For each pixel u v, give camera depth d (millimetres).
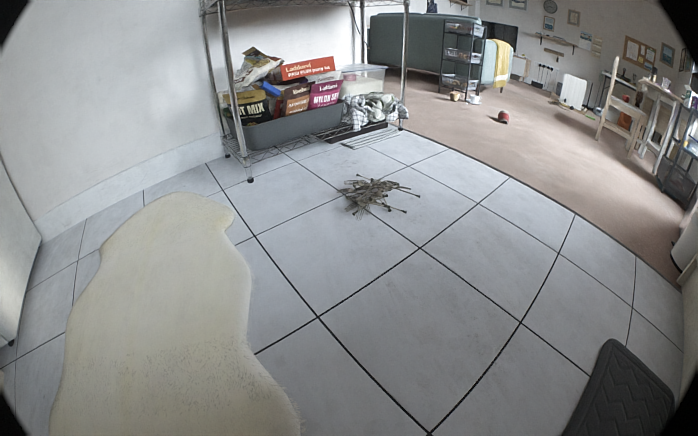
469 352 477
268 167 1107
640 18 1435
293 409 386
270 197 929
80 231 798
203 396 375
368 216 835
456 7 3667
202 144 1129
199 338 470
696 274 356
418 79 2818
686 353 249
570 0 2335
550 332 479
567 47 2902
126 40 667
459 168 1078
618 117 2452
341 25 1234
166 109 945
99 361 382
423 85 2521
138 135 913
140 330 465
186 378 398
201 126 1095
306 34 1157
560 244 701
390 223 806
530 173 1065
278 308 582
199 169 1135
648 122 1348
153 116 920
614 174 1131
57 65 501
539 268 634
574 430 278
